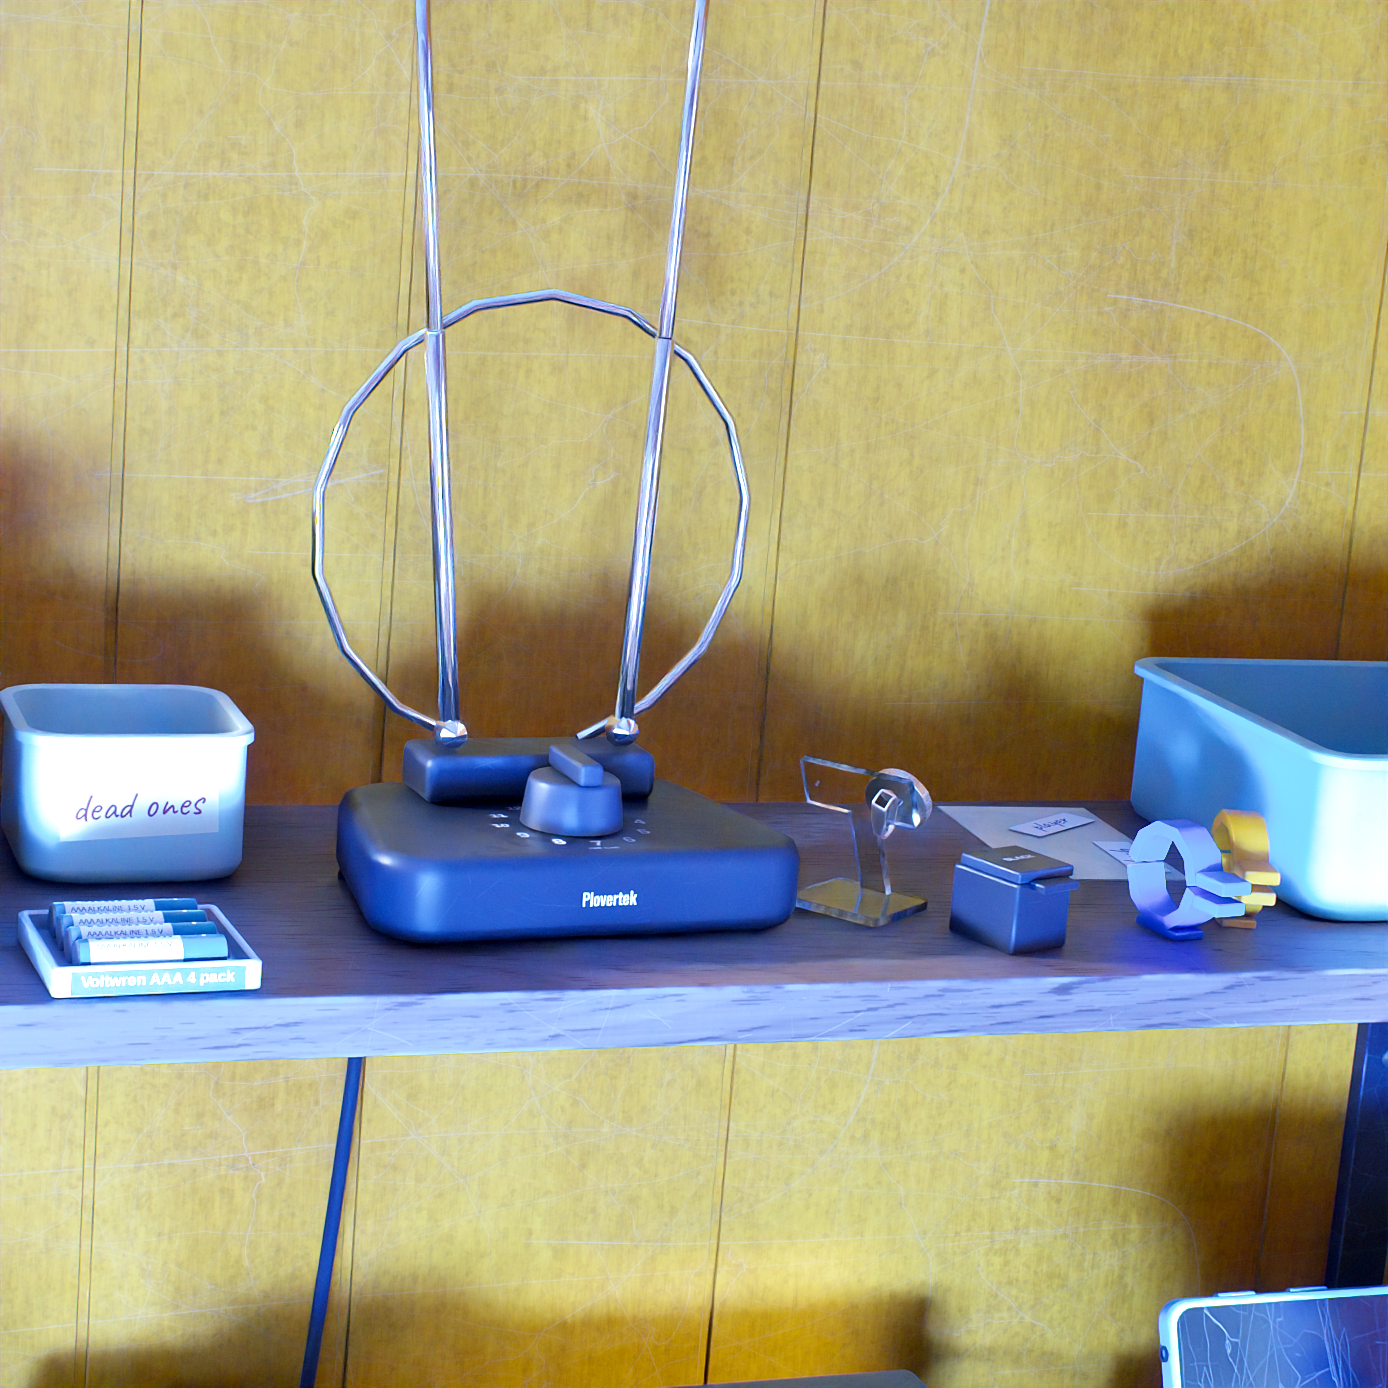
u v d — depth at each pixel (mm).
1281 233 1191
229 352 1068
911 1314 1247
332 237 1070
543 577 1124
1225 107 1171
